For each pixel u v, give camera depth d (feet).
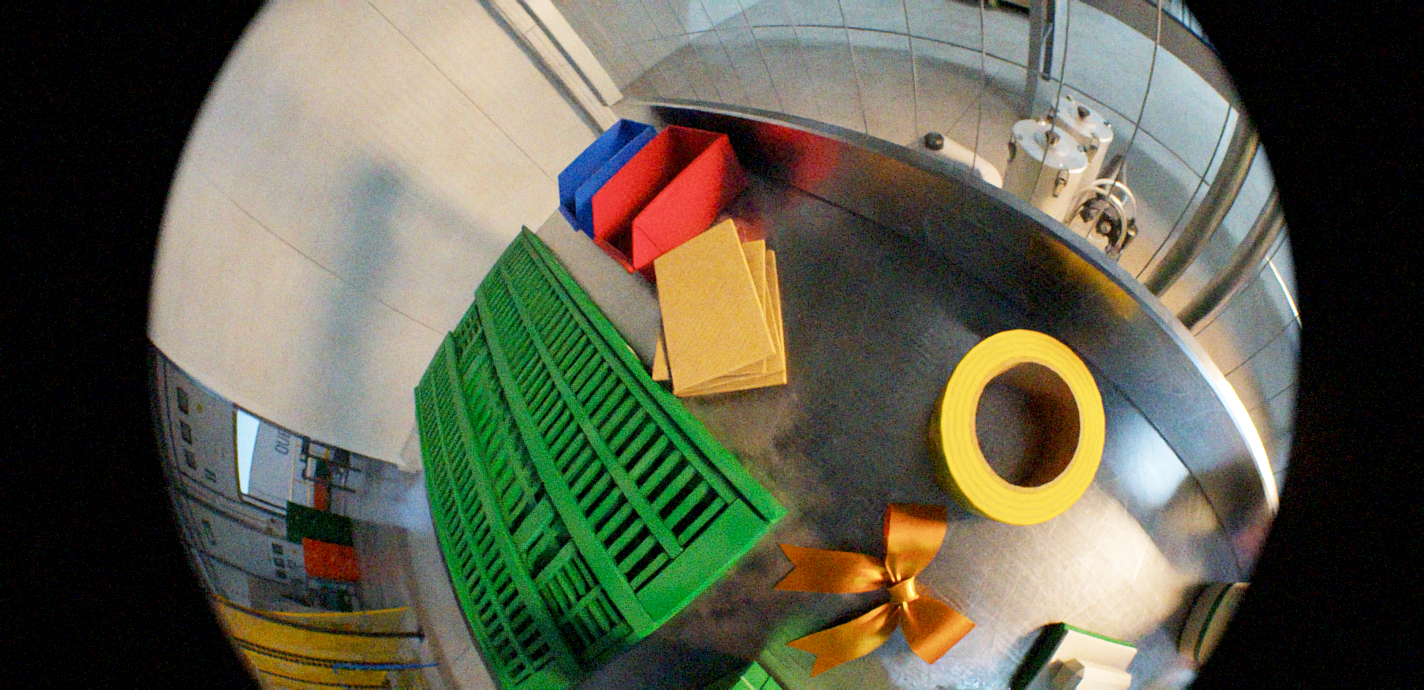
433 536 5.438
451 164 4.057
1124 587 0.297
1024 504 0.439
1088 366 0.565
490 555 0.960
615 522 0.832
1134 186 2.432
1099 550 0.392
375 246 3.763
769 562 0.733
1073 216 1.605
